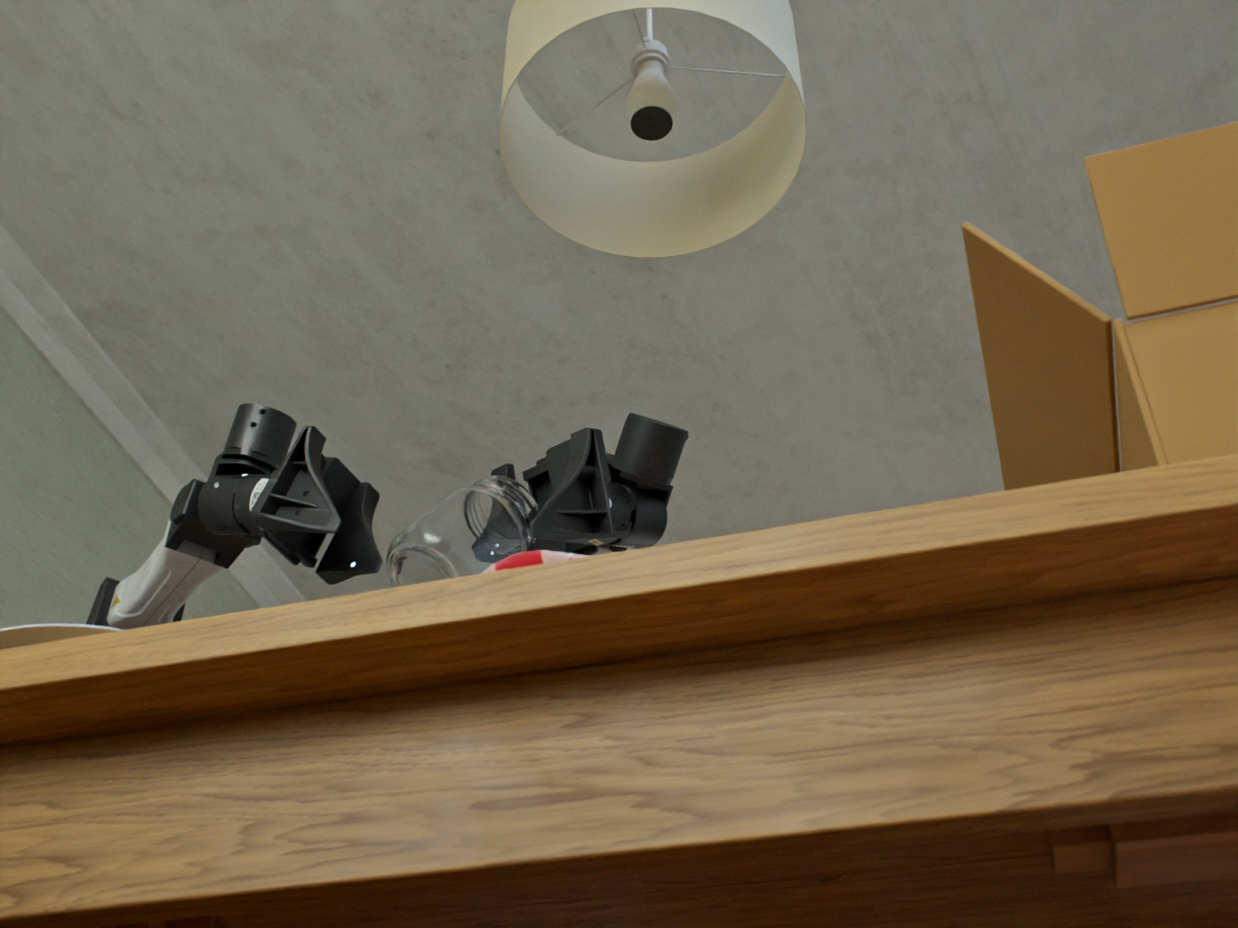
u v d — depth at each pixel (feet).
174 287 9.048
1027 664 1.908
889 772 1.869
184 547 4.485
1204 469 1.826
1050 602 1.957
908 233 8.580
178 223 8.621
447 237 8.672
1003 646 1.935
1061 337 2.414
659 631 2.041
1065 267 8.776
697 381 9.663
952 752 1.861
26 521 8.798
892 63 7.631
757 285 8.944
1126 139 8.000
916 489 10.562
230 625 2.154
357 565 3.965
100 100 7.914
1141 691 1.837
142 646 2.180
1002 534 1.854
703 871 2.718
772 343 9.356
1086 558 1.880
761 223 8.538
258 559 11.315
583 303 9.096
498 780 2.037
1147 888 2.745
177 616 5.010
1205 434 2.063
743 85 7.759
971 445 10.148
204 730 2.252
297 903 2.070
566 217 5.141
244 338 9.408
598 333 9.311
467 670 2.138
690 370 9.577
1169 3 7.315
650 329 9.273
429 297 9.078
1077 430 2.580
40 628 2.332
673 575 1.968
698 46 7.568
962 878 2.723
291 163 8.241
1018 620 1.953
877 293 8.980
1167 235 2.264
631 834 1.923
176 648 2.157
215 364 9.614
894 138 8.023
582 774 2.002
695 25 7.467
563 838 1.949
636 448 4.117
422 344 9.423
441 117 7.964
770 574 1.924
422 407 9.927
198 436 10.222
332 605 2.118
